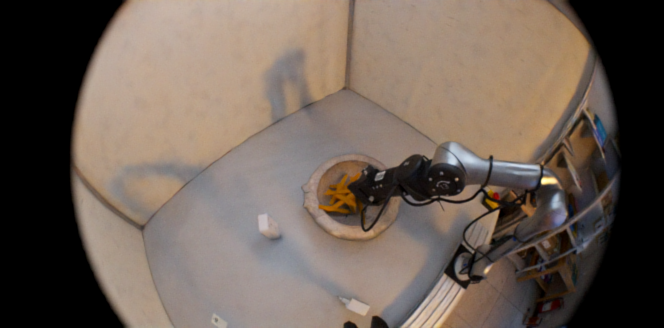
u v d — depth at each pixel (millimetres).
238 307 368
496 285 995
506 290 918
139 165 351
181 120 470
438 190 246
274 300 412
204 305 329
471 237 519
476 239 518
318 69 859
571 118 192
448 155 230
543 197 141
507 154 542
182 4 181
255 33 493
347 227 499
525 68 304
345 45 864
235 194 630
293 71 761
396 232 582
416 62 672
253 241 528
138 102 254
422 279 473
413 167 280
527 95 351
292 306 408
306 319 385
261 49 565
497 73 416
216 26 356
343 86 1104
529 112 376
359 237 487
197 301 328
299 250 529
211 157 693
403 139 856
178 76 360
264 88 709
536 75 275
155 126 370
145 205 426
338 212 588
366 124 906
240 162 726
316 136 838
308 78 861
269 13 465
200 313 299
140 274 217
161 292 269
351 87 1097
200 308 314
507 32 279
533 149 418
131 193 331
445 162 223
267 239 540
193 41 325
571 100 168
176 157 522
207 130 600
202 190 620
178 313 248
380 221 514
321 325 376
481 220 598
